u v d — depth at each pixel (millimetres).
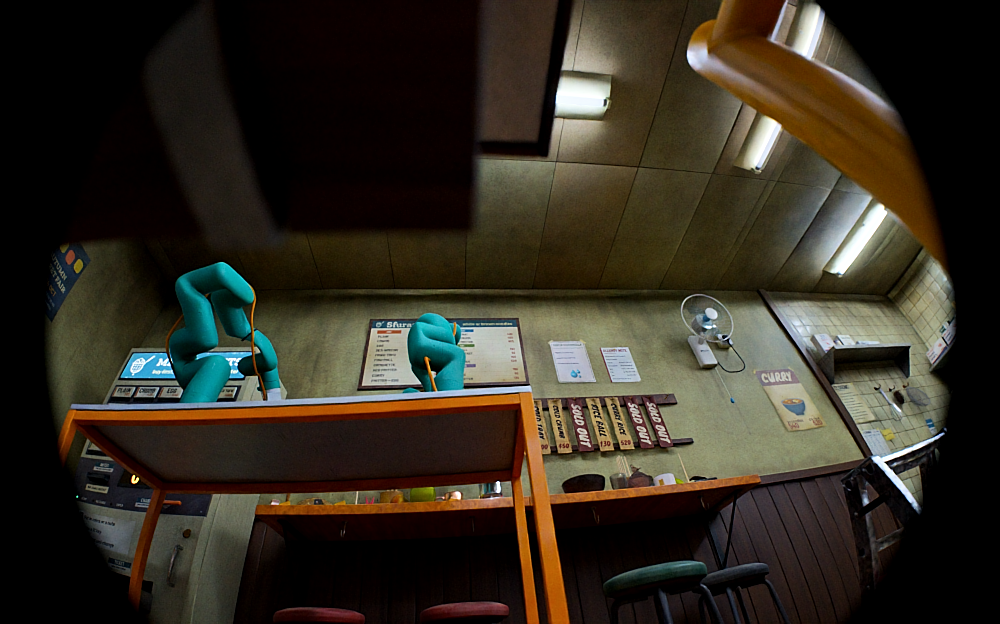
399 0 120
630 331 2462
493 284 2595
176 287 1132
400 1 120
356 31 126
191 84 109
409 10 123
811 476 1850
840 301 2891
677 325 2534
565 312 2530
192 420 811
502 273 2532
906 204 249
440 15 125
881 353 2403
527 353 2275
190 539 1136
